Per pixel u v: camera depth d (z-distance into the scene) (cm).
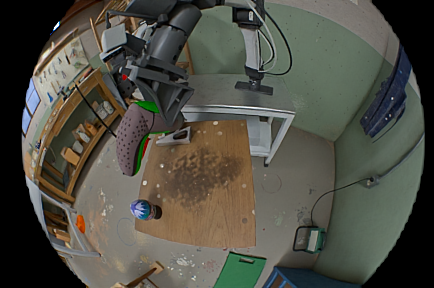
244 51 85.3
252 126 86.2
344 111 76.9
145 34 28.8
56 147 64.3
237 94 59.4
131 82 27.2
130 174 16.8
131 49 10.4
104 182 96.2
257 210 82.2
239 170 35.8
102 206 79.5
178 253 63.8
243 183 33.5
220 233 26.0
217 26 73.9
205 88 64.4
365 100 54.9
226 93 60.4
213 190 32.9
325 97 80.5
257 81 55.2
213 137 43.0
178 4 10.2
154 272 47.5
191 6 10.9
